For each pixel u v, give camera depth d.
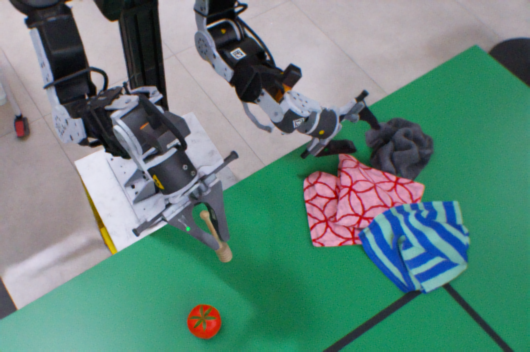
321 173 1.134
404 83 2.273
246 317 1.012
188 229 0.766
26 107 2.256
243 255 1.072
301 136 2.157
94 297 1.037
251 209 1.120
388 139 1.174
